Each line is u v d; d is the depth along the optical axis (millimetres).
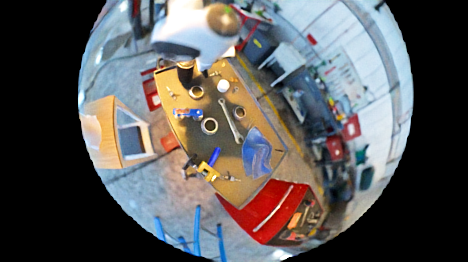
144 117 745
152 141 701
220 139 387
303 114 2070
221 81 476
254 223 234
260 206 368
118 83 584
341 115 1502
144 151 475
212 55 190
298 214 205
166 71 376
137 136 460
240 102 527
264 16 1919
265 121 557
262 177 384
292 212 224
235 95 531
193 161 263
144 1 1173
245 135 454
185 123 340
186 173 722
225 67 584
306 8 1352
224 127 421
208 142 355
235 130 433
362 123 1193
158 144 730
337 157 1333
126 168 306
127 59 744
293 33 1847
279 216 234
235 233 423
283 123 1884
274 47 1901
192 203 561
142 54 947
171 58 158
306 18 1479
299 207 255
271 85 2182
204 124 381
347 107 1461
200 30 116
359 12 523
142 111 752
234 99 516
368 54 789
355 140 1359
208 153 334
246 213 337
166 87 351
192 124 354
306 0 1241
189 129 339
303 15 1486
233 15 132
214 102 450
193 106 389
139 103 755
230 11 126
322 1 1017
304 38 1728
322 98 1423
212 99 451
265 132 521
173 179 629
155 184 463
